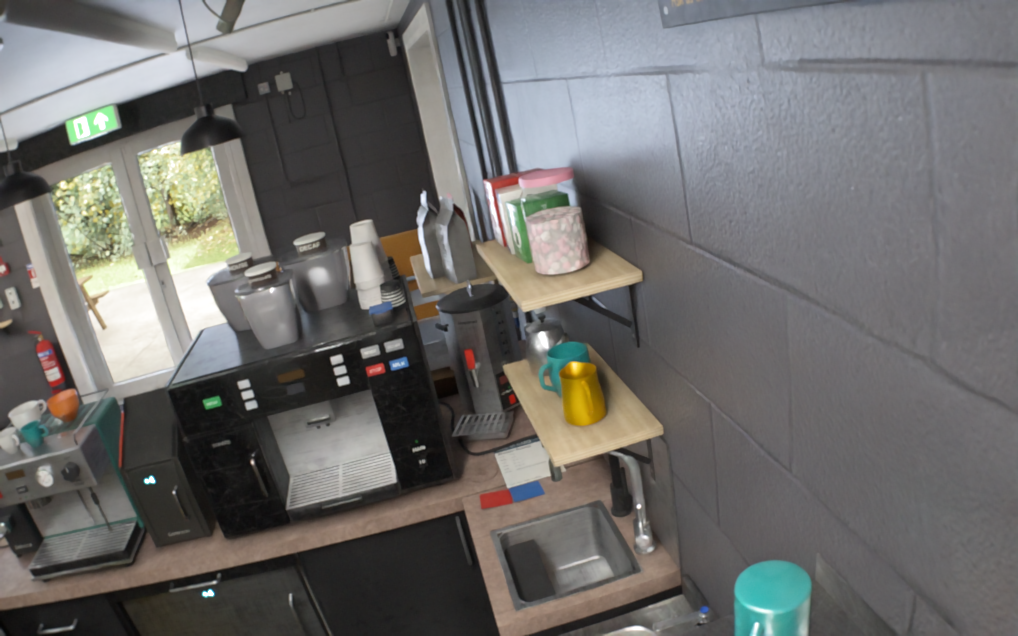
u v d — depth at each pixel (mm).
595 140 1191
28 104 2845
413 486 1733
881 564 613
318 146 5214
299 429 1785
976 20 353
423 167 5429
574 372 1318
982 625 464
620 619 1262
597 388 1270
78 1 1530
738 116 696
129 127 4749
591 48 1075
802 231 637
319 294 1832
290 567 1737
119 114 4701
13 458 1521
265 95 4993
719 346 905
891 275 518
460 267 2612
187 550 1679
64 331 5116
